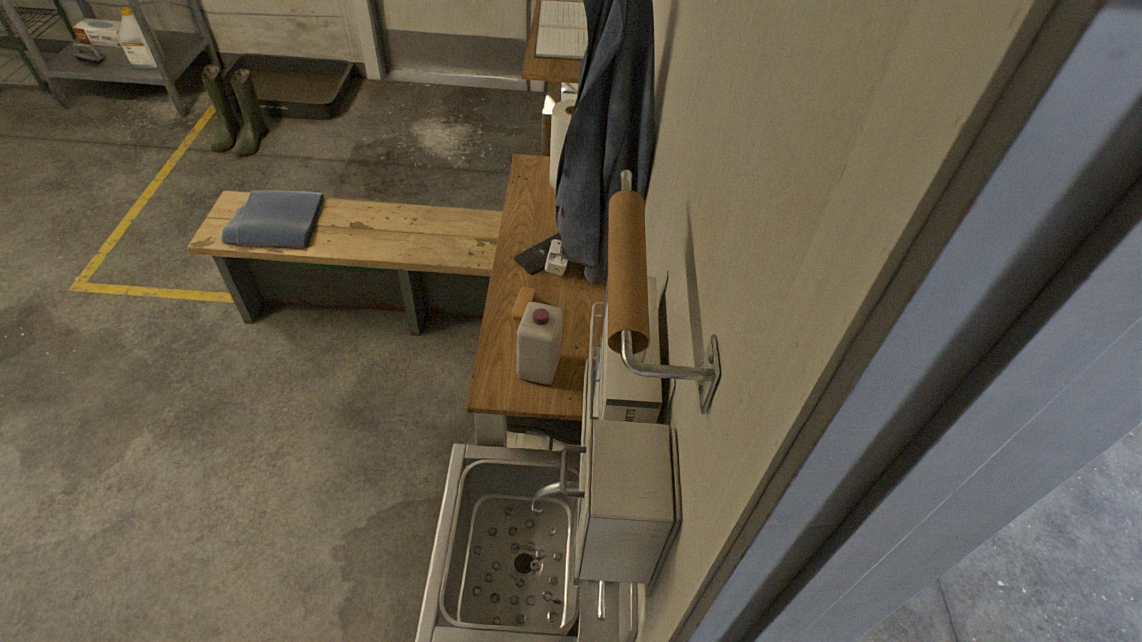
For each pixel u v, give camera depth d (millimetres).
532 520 1444
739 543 515
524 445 1806
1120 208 240
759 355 499
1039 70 214
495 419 1396
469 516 1427
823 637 643
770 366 455
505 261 1641
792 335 415
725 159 663
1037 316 278
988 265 269
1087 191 240
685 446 761
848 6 377
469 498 1424
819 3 425
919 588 535
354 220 2497
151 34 3312
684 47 998
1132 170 232
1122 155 228
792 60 472
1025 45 221
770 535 475
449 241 2447
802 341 397
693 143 857
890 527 426
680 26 1058
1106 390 327
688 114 914
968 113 242
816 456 389
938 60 267
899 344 309
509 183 1848
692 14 944
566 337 1489
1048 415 346
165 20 3826
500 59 4001
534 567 1375
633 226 783
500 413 1359
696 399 719
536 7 2536
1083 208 246
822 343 366
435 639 1165
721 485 564
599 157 1347
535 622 1311
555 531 1420
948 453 355
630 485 765
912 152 282
